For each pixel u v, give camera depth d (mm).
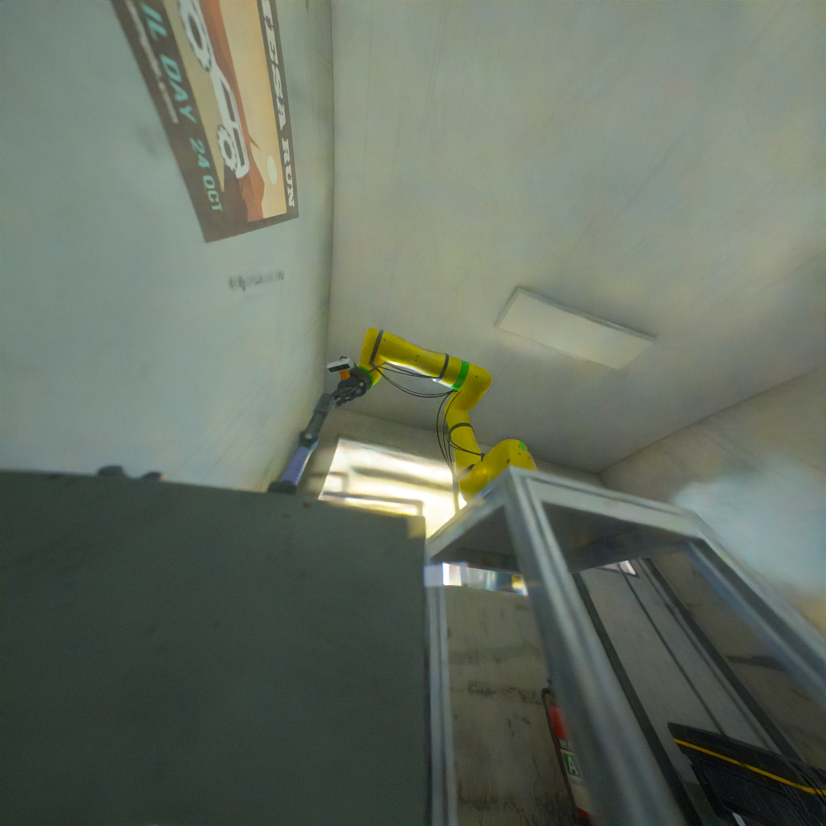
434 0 1092
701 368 2171
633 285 1709
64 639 302
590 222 1479
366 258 1604
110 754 274
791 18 1181
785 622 389
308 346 1568
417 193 1391
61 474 386
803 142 1371
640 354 2071
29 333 408
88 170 435
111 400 517
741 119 1302
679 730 1365
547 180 1363
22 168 385
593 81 1197
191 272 606
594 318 1811
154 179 512
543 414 2587
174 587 338
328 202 1347
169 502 392
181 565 351
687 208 1470
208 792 273
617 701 248
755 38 1191
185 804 269
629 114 1255
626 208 1449
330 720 310
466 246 1546
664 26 1148
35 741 272
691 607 2400
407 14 1107
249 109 715
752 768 1250
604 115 1250
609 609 2114
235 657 316
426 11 1103
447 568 9672
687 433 2651
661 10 1131
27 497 364
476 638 1642
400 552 445
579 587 2119
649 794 223
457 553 670
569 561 653
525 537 339
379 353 879
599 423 2668
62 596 318
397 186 1376
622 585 2311
